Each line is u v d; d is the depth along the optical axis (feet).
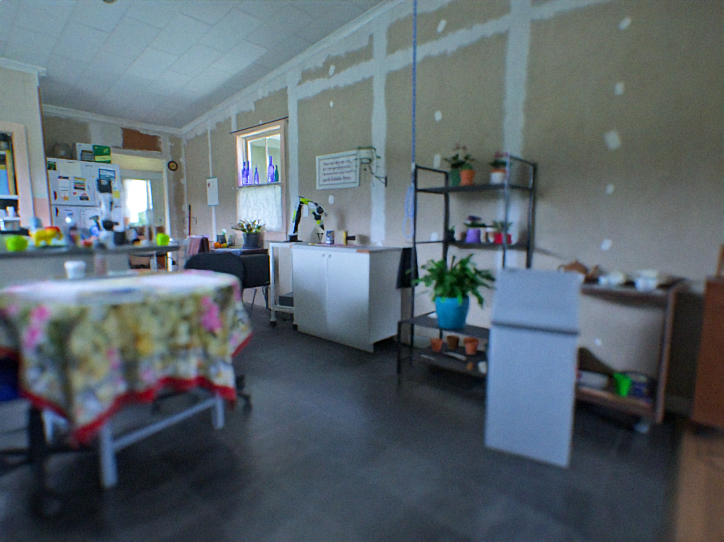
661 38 6.816
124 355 4.660
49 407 4.454
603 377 7.409
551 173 8.195
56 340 4.381
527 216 8.600
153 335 4.762
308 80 12.834
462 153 8.735
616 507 4.736
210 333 5.368
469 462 5.607
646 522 4.501
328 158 12.509
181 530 4.341
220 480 5.183
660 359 6.060
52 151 15.390
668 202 6.959
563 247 8.173
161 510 4.639
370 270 9.909
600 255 7.737
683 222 6.848
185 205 19.544
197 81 14.081
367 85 11.223
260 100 14.666
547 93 8.104
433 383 8.354
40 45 11.128
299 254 11.625
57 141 15.481
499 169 8.140
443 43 9.543
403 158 10.632
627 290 6.721
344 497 4.878
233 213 16.667
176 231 19.319
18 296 5.047
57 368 4.453
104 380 4.476
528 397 5.558
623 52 7.191
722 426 5.955
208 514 4.580
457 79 9.388
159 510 4.639
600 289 6.511
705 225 6.659
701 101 6.548
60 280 6.121
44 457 5.010
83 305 4.393
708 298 5.926
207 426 6.545
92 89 14.046
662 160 6.961
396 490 5.011
